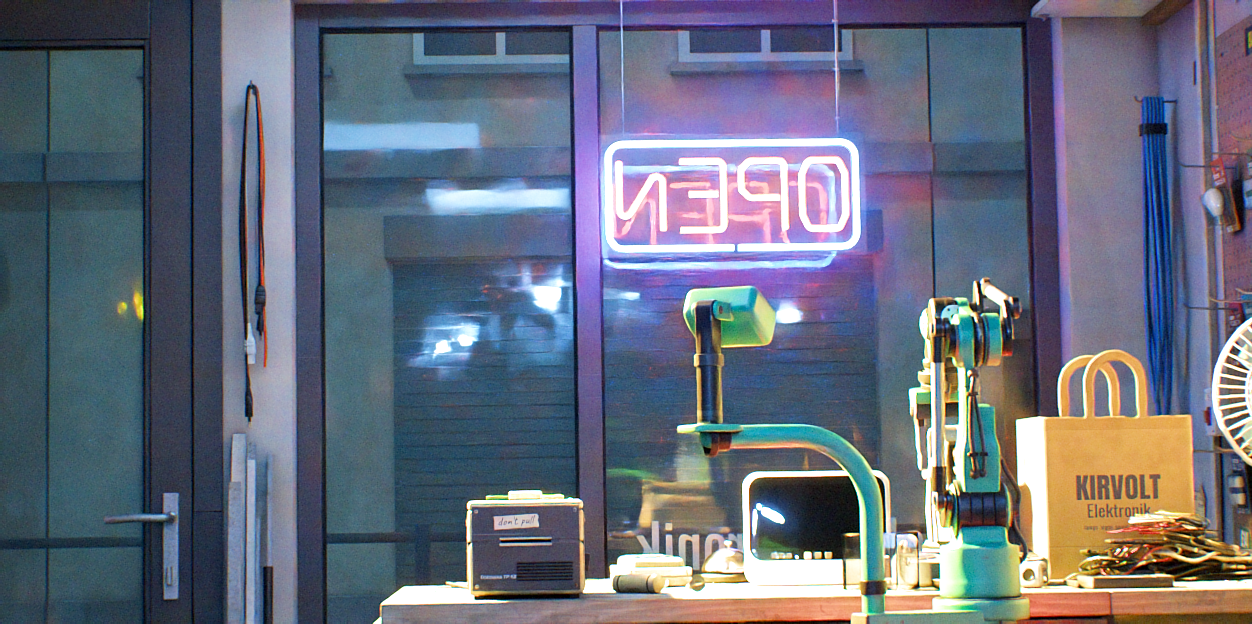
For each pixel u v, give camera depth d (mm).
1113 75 5000
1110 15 4963
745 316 2736
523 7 5066
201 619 4841
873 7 5091
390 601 3125
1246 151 4263
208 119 4923
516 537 3118
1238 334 3539
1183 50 4813
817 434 2730
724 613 3092
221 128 4923
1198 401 4739
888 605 3100
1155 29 5011
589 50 5063
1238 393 4398
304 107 5033
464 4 5062
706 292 2766
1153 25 5011
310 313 4999
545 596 3201
